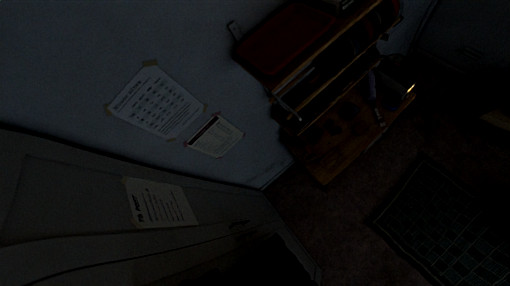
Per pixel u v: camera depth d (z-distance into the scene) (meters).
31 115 0.360
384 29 0.682
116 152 0.614
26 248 0.242
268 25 0.562
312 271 1.339
